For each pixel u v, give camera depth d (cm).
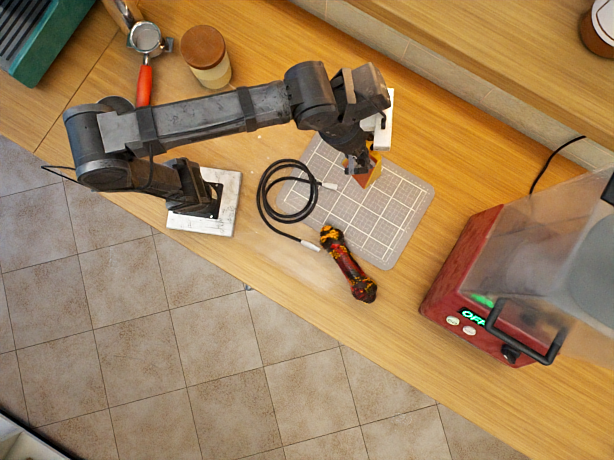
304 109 53.0
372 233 93.4
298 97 52.9
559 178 95.1
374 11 49.7
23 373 177.6
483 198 94.6
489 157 95.6
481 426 89.4
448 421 175.9
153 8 99.3
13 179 186.5
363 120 64.9
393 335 91.3
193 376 177.6
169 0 99.6
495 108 93.4
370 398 176.8
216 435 175.1
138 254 183.1
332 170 94.9
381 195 94.3
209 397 176.7
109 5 86.3
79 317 180.1
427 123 96.5
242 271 92.8
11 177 186.6
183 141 52.5
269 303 180.9
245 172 95.1
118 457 174.1
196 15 99.2
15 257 182.8
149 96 94.6
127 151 51.6
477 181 95.0
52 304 180.7
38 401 176.4
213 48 85.5
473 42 47.8
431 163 95.5
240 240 93.5
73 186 186.2
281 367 178.1
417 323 91.6
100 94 97.0
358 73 56.8
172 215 92.5
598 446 89.0
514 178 95.1
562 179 95.1
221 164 95.3
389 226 93.6
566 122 48.9
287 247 93.3
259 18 99.1
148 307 180.6
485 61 47.5
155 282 181.8
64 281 181.8
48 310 180.4
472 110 96.8
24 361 178.1
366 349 91.0
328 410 176.2
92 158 49.2
